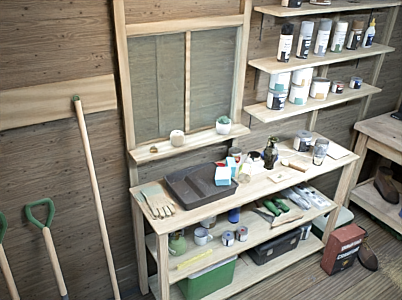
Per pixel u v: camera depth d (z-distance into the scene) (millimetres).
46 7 1316
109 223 1991
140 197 1804
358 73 2517
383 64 2623
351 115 2733
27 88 1360
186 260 1964
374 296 2351
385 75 2709
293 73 2012
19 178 1586
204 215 1707
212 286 2193
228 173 1837
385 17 2369
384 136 2504
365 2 1940
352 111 2714
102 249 2060
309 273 2508
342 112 2650
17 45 1327
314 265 2571
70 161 1676
